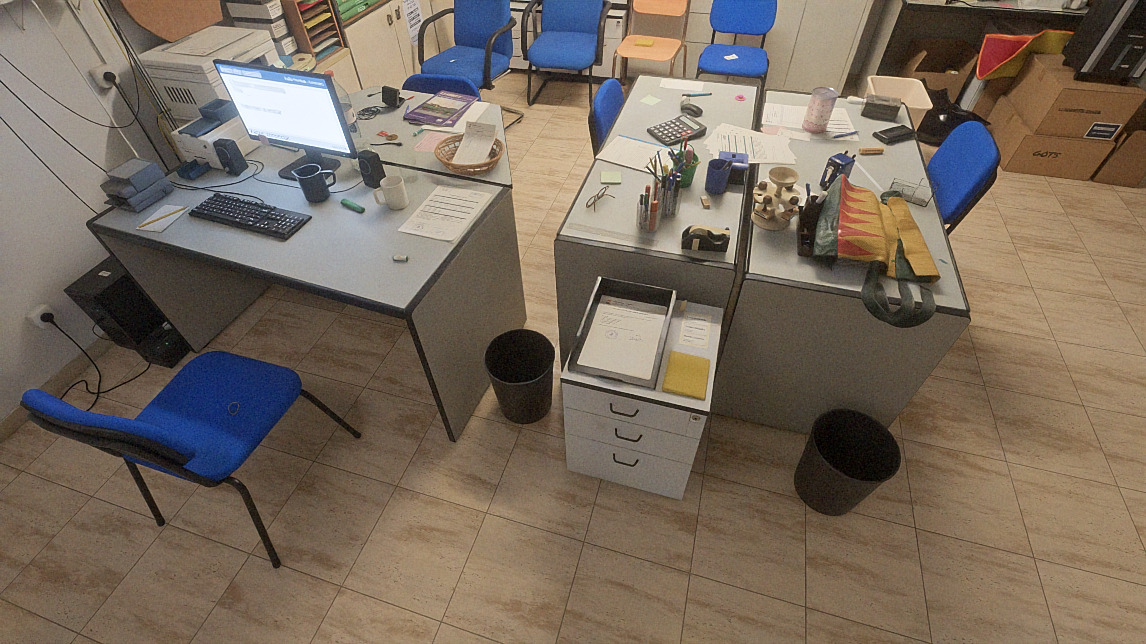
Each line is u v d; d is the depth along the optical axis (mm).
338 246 1750
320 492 1935
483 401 2197
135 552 1797
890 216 1691
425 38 3711
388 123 2350
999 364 2266
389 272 1654
